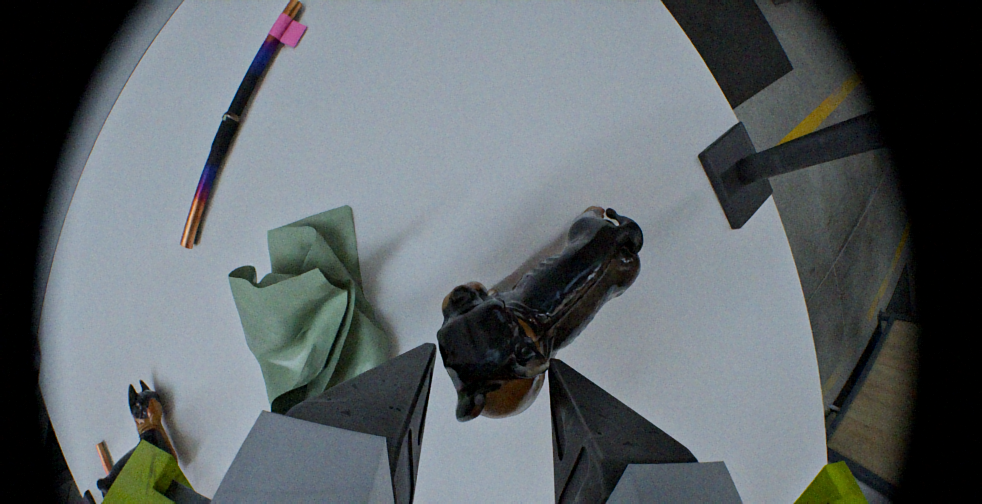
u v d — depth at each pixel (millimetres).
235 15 177
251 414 223
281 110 193
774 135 940
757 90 911
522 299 133
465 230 206
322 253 181
